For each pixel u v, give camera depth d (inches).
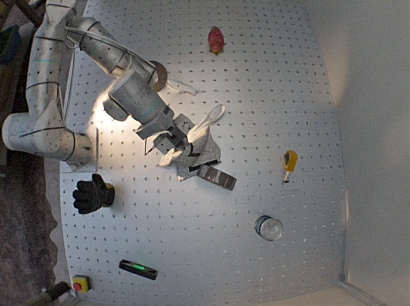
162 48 40.34
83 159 35.56
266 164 37.43
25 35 68.24
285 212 36.33
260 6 42.17
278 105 38.87
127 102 24.22
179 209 36.37
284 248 35.46
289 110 38.76
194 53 40.18
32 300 42.97
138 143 37.80
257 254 35.35
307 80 39.67
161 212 36.28
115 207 36.30
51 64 20.74
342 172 37.28
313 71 39.99
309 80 39.68
